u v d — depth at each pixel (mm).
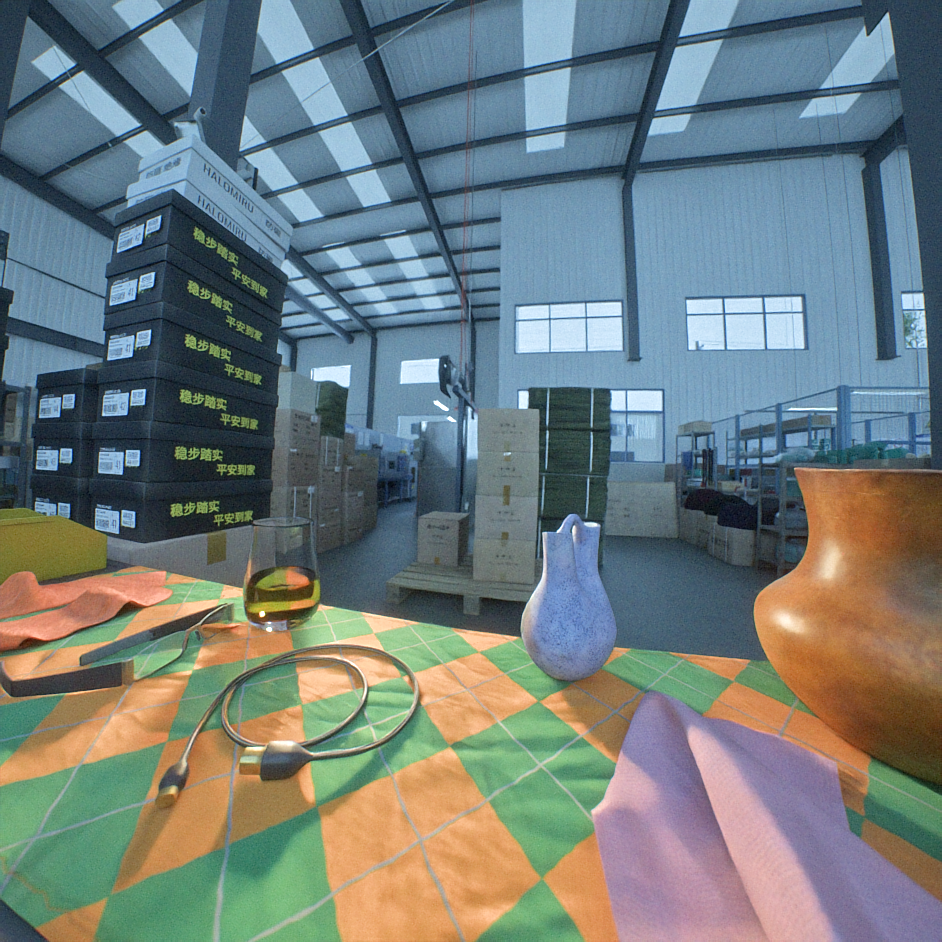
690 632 1726
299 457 2967
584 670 227
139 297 581
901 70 1656
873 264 6658
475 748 182
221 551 696
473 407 5594
